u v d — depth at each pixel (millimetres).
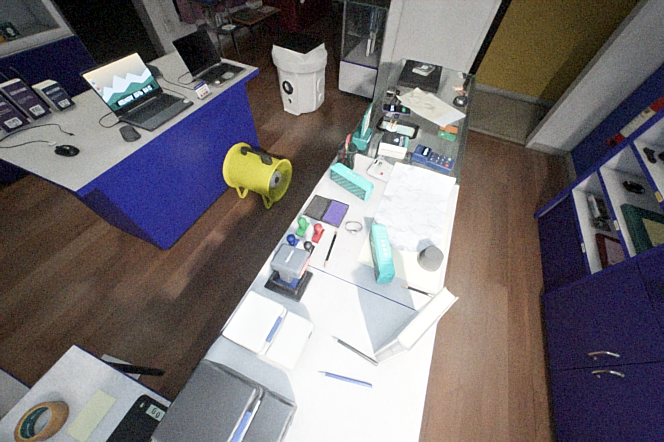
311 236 833
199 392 466
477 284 1767
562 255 1729
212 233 1873
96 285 1590
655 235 1313
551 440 1279
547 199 2324
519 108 3316
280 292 700
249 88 3165
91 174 1089
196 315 1523
